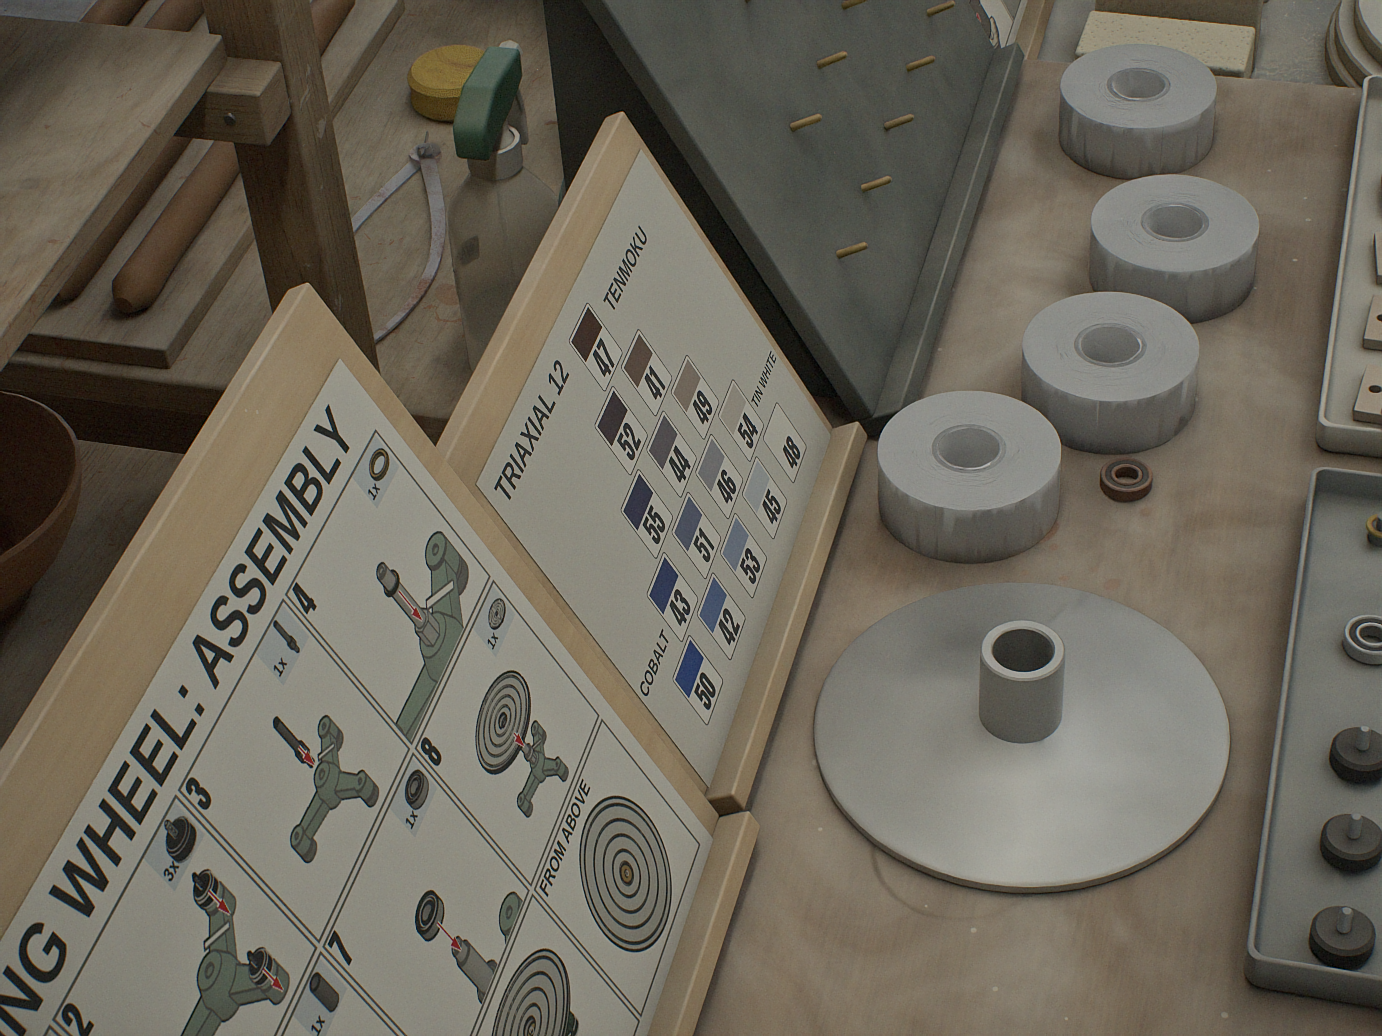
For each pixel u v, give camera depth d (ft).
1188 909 3.724
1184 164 5.098
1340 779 3.878
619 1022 3.504
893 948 3.706
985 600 4.197
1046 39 5.994
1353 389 4.558
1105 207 4.824
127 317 5.643
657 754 3.741
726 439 4.177
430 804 3.273
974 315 4.805
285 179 4.813
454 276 5.329
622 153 4.118
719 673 3.988
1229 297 4.735
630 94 4.306
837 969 3.684
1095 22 5.645
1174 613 4.180
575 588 3.712
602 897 3.539
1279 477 4.411
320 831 3.086
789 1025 3.616
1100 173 5.118
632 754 3.683
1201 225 4.787
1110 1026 3.579
